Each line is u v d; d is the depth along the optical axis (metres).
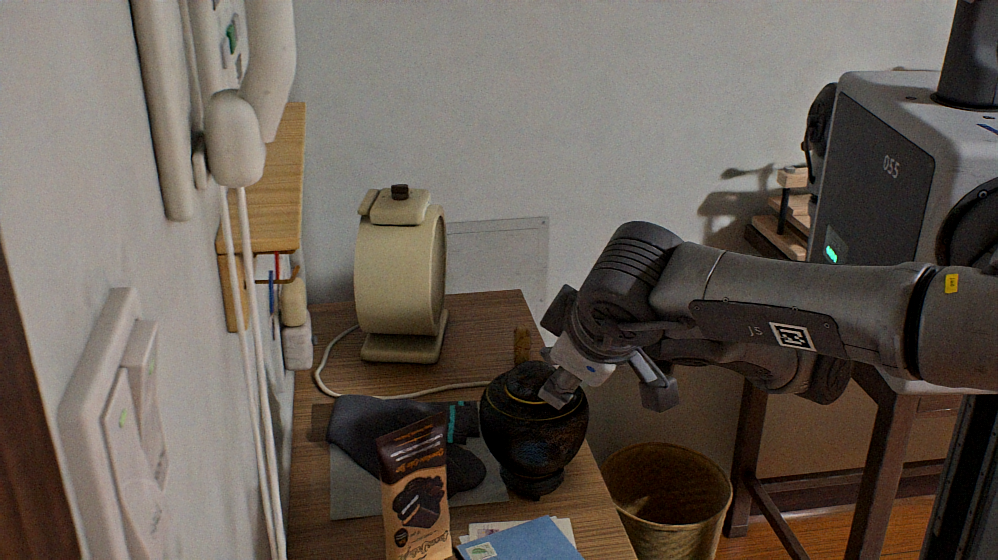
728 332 0.619
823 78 1.753
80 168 0.313
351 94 1.610
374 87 1.612
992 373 0.496
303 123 0.849
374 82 1.608
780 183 1.707
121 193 0.367
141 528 0.307
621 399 2.004
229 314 0.631
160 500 0.331
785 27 1.695
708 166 1.793
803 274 0.576
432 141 1.673
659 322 0.634
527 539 0.970
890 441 1.468
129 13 0.405
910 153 0.895
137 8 0.406
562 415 0.969
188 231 0.515
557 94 1.676
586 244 1.821
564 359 0.768
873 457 1.507
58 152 0.290
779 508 2.214
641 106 1.714
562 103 1.685
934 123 0.880
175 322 0.459
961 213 0.849
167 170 0.439
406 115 1.644
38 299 0.262
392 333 1.288
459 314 1.423
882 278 0.541
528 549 0.956
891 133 0.935
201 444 0.507
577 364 0.761
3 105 0.246
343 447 1.098
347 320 1.404
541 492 1.025
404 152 1.673
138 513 0.307
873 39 1.736
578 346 0.742
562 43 1.636
